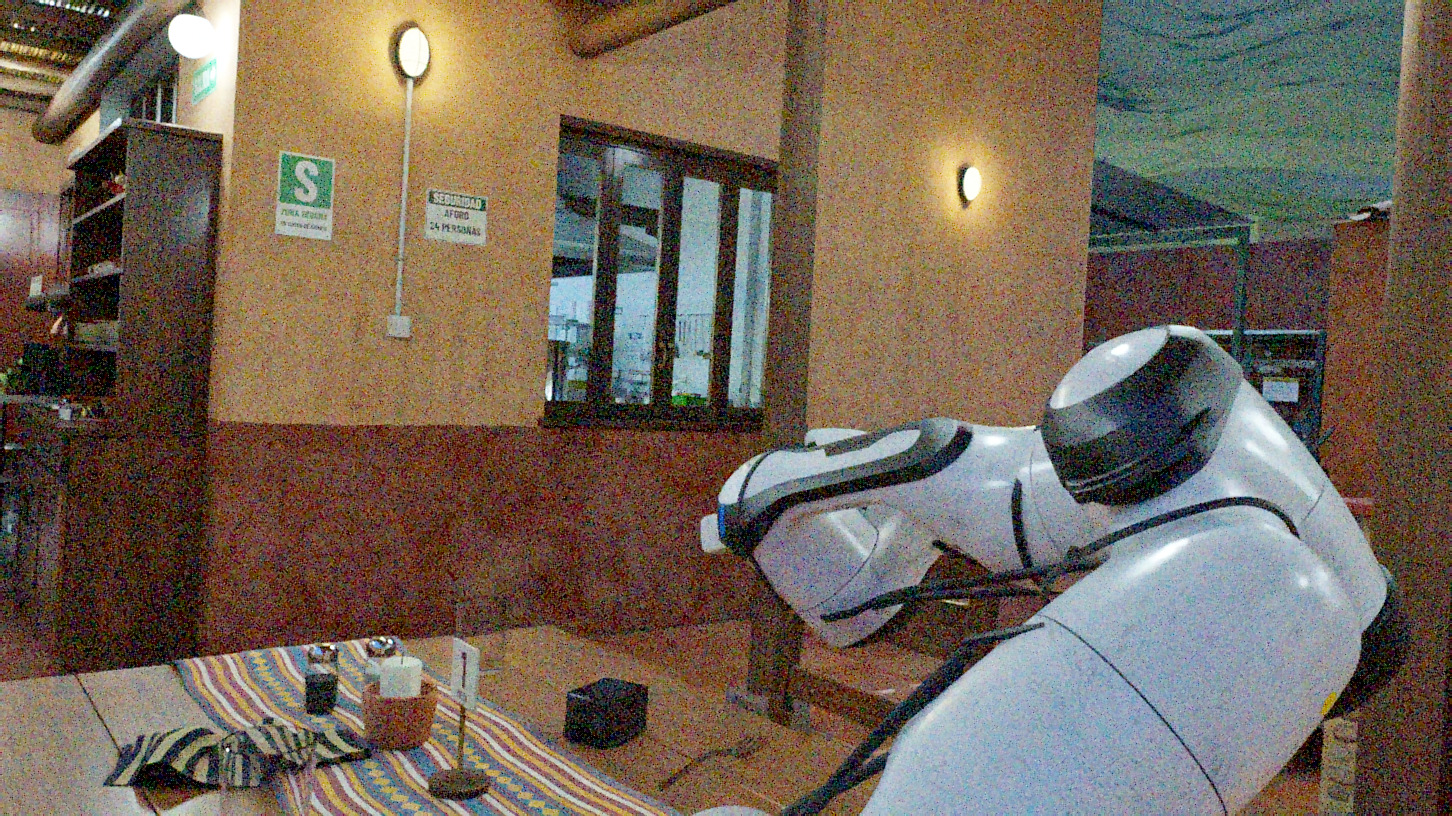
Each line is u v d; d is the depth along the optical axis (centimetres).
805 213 351.6
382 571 427.9
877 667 460.9
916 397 608.8
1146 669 43.0
